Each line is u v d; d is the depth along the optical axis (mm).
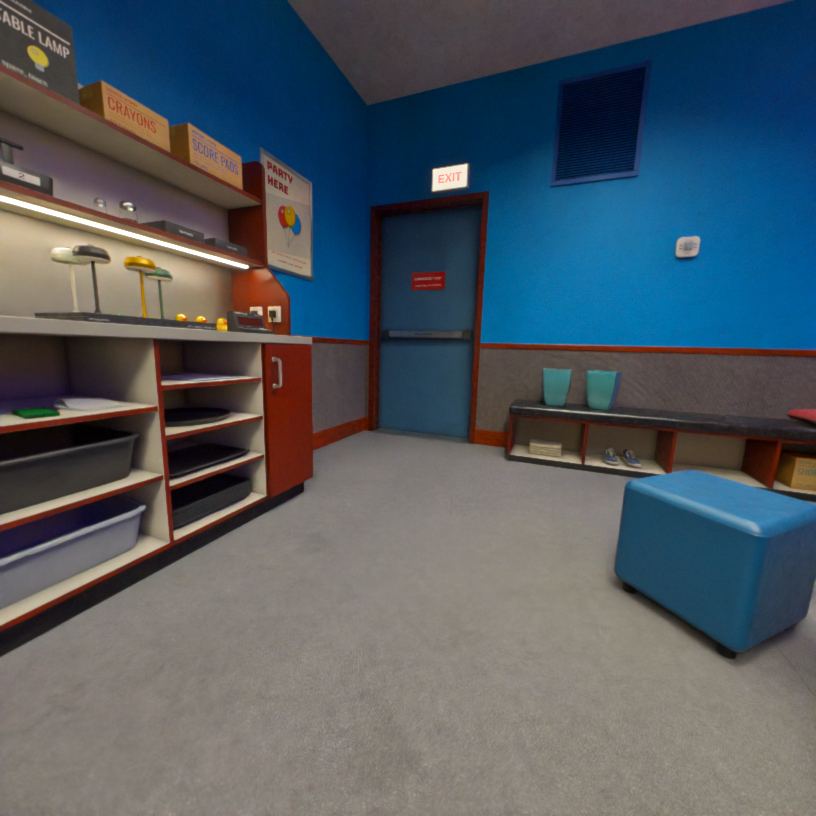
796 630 1145
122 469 1217
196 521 1489
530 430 3128
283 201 2423
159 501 1314
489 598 1251
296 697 877
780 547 968
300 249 2618
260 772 721
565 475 2546
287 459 1860
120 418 1333
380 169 3327
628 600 1262
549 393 2754
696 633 1120
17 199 1121
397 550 1532
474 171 3028
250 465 1778
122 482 1203
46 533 1315
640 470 2549
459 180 3039
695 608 1073
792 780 735
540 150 2828
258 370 1677
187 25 1749
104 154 1464
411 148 3196
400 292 3539
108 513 1364
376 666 970
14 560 965
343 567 1402
